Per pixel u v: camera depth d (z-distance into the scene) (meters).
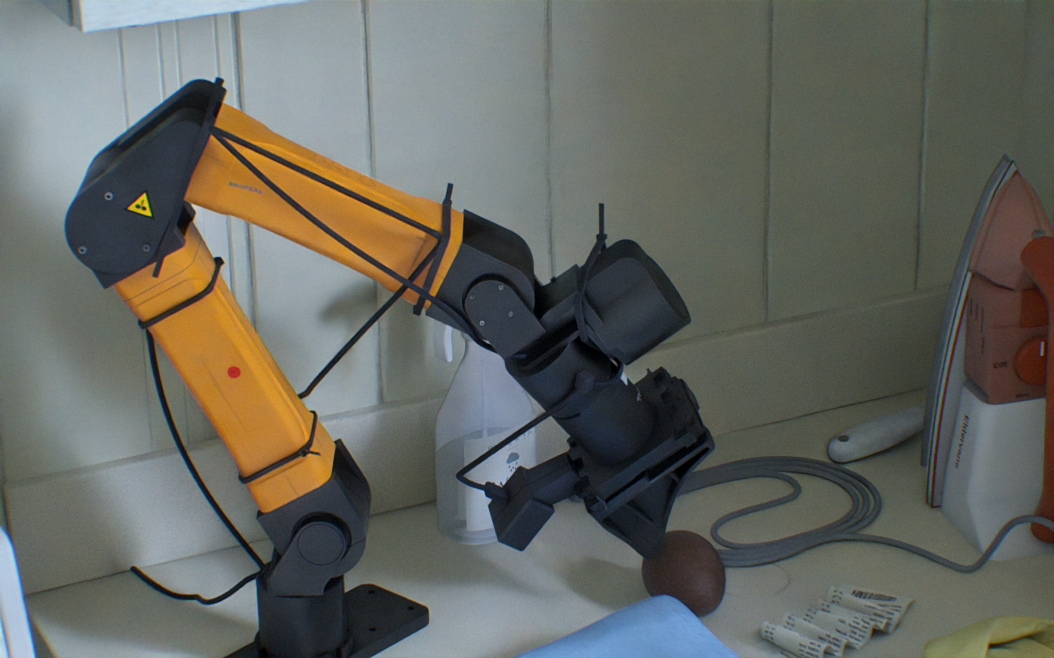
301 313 1.957
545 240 2.032
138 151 1.628
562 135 2.006
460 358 2.035
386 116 1.931
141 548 1.949
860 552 1.962
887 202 2.172
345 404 2.002
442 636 1.852
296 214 1.668
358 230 1.672
